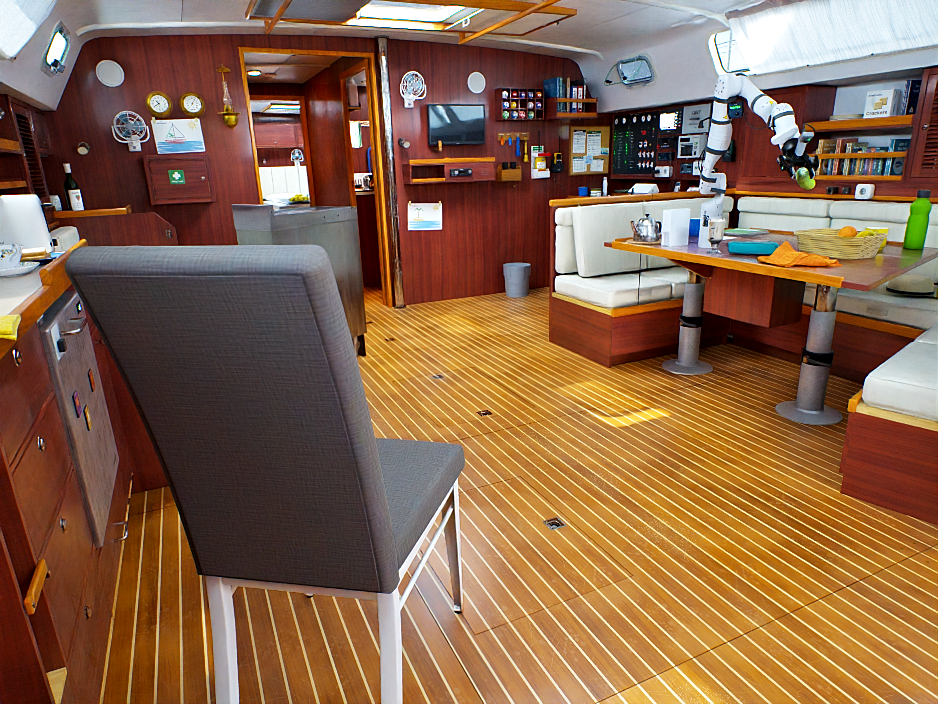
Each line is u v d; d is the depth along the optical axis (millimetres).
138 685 1405
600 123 5444
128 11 3259
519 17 3488
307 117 6787
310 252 765
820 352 2613
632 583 1688
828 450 2400
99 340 1912
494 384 3231
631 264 3721
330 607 1633
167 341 866
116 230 3657
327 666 1441
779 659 1419
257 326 821
